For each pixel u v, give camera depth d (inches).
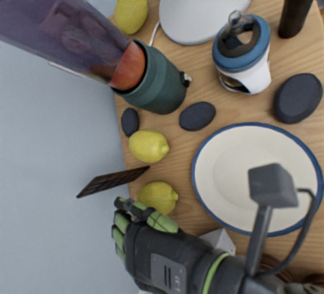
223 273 4.95
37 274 10.11
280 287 4.47
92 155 15.29
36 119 11.87
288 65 10.30
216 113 12.59
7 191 9.73
